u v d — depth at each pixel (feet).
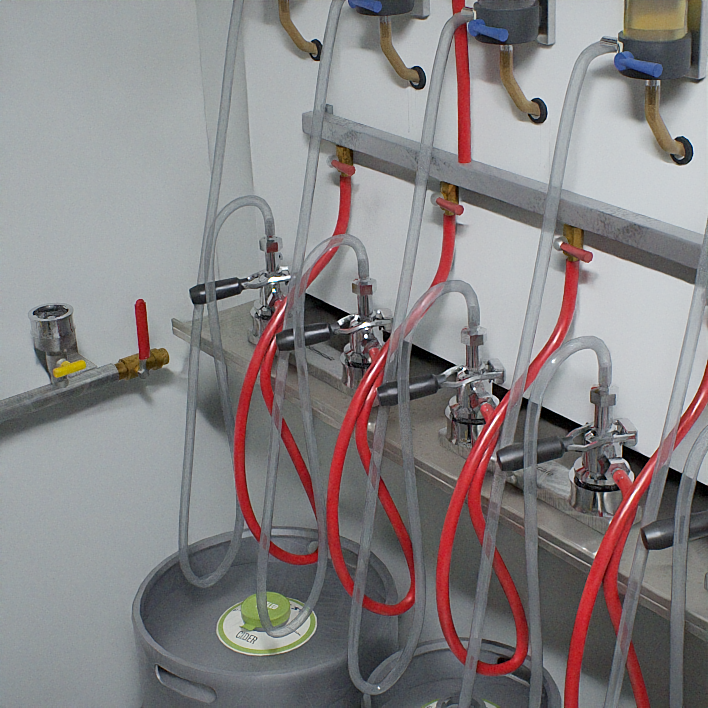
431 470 5.342
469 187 5.297
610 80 4.746
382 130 5.743
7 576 7.786
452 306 5.770
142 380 7.923
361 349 5.743
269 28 6.212
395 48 5.578
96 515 8.020
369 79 5.764
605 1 4.662
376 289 5.788
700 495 5.143
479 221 5.485
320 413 5.846
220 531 8.613
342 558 5.717
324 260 6.017
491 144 5.303
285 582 7.473
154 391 7.996
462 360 5.822
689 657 5.859
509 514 5.043
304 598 7.338
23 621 7.944
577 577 6.283
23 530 7.756
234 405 8.302
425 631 7.390
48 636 8.080
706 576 4.594
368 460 5.624
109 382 7.336
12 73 6.896
